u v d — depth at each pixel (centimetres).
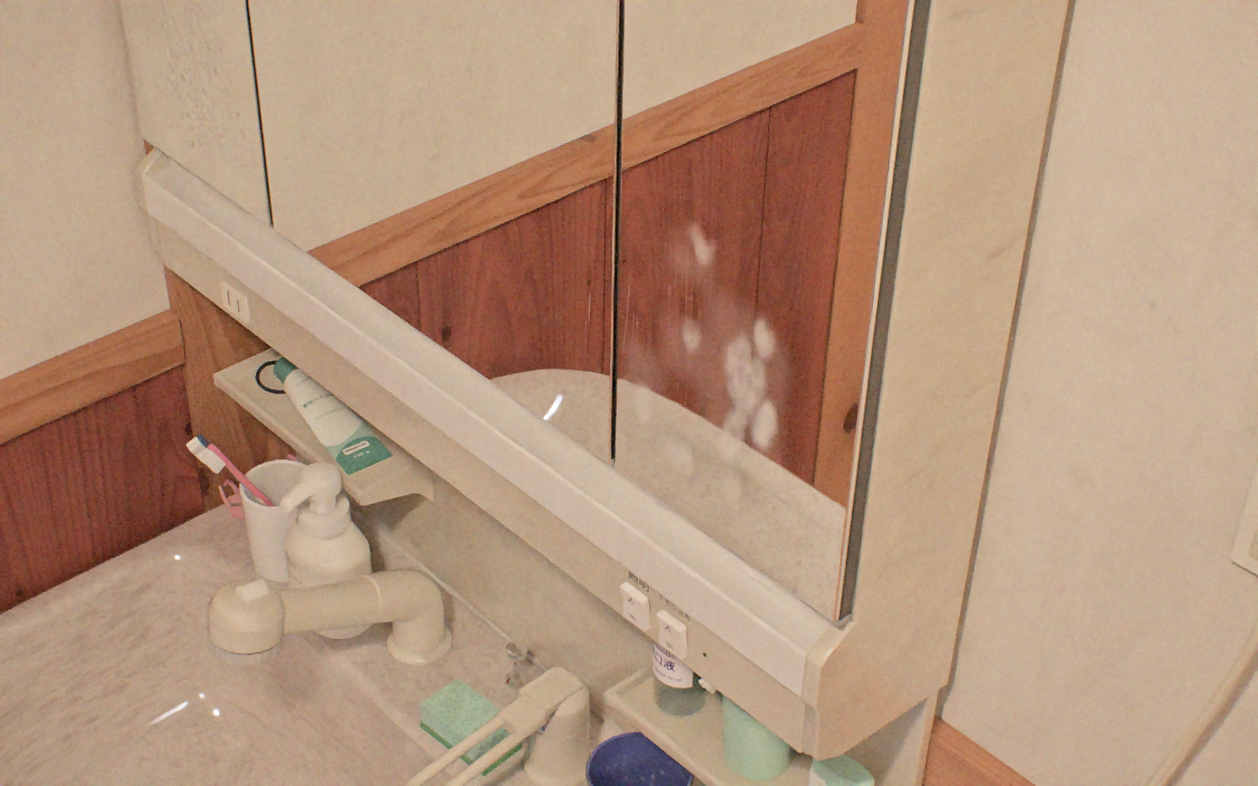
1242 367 92.1
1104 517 103.3
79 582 162.3
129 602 164.6
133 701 167.1
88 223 149.3
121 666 165.6
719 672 113.5
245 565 164.4
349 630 156.3
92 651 163.3
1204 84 87.1
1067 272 98.2
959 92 86.4
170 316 157.9
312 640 157.5
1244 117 86.2
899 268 90.3
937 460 102.2
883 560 103.4
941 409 99.8
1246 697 100.7
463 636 157.6
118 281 154.1
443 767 136.7
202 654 170.1
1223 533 97.3
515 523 125.3
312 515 151.4
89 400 155.5
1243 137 86.7
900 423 97.4
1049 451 104.5
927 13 82.3
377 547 166.6
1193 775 106.2
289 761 167.2
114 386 156.6
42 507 158.6
